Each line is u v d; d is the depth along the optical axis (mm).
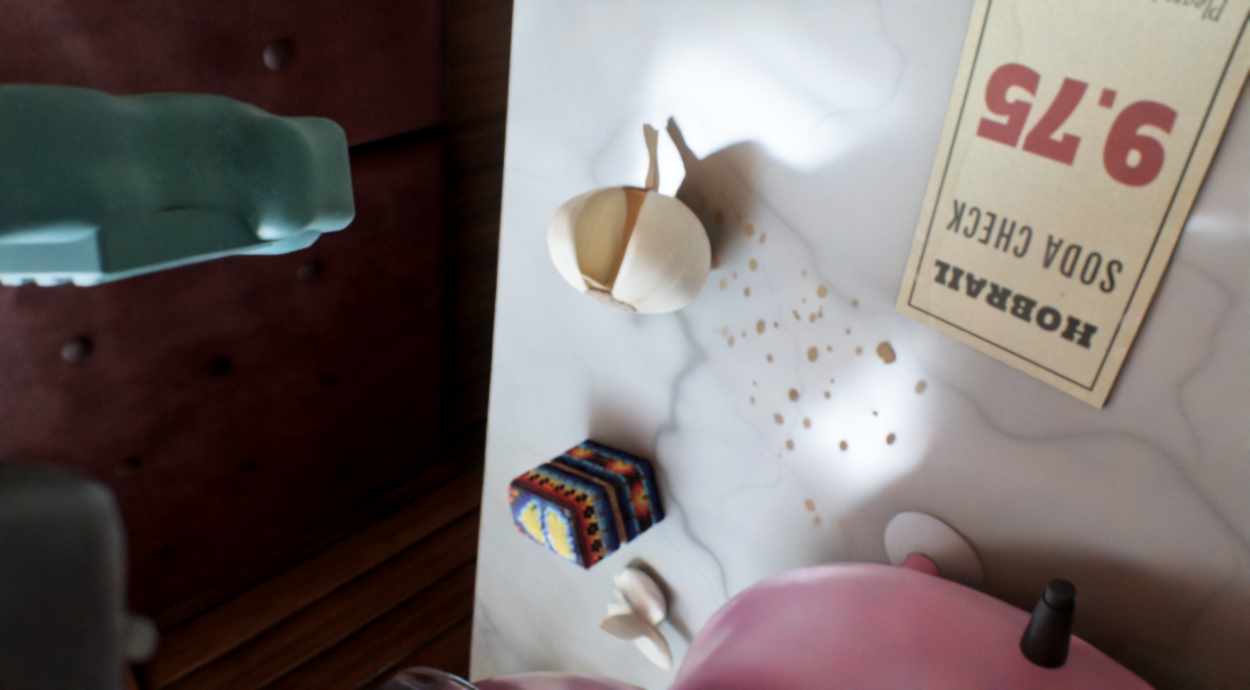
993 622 208
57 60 521
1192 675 213
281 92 642
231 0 573
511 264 411
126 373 706
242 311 748
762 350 293
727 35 252
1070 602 186
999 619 210
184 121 91
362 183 748
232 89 614
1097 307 196
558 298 389
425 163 782
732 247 285
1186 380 188
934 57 205
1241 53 155
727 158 271
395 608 1039
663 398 353
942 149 211
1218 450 188
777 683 208
